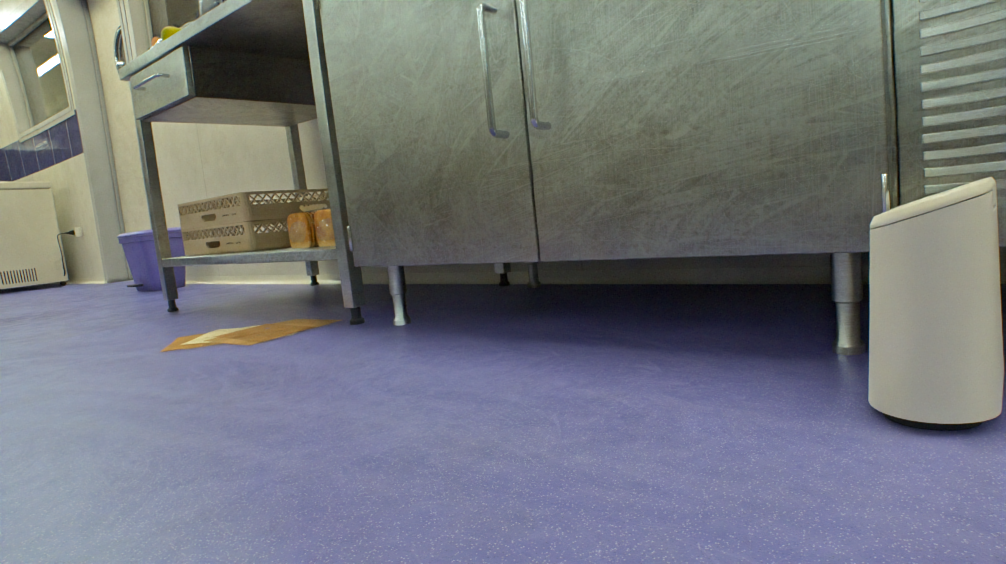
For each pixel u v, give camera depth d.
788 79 0.812
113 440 0.802
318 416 0.826
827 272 1.478
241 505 0.576
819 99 0.793
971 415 0.561
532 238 1.115
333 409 0.851
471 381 0.918
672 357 0.943
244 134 3.006
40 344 1.739
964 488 0.474
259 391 0.988
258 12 1.641
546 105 1.052
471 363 1.027
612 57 0.963
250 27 1.755
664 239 0.956
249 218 1.935
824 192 0.807
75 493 0.637
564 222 1.066
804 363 0.847
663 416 0.699
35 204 4.652
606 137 0.990
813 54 0.788
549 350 1.063
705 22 0.866
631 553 0.438
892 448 0.557
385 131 1.315
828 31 0.773
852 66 0.763
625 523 0.479
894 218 0.576
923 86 0.756
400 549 0.473
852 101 0.769
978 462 0.513
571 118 1.025
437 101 1.207
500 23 1.084
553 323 1.300
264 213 1.973
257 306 2.139
